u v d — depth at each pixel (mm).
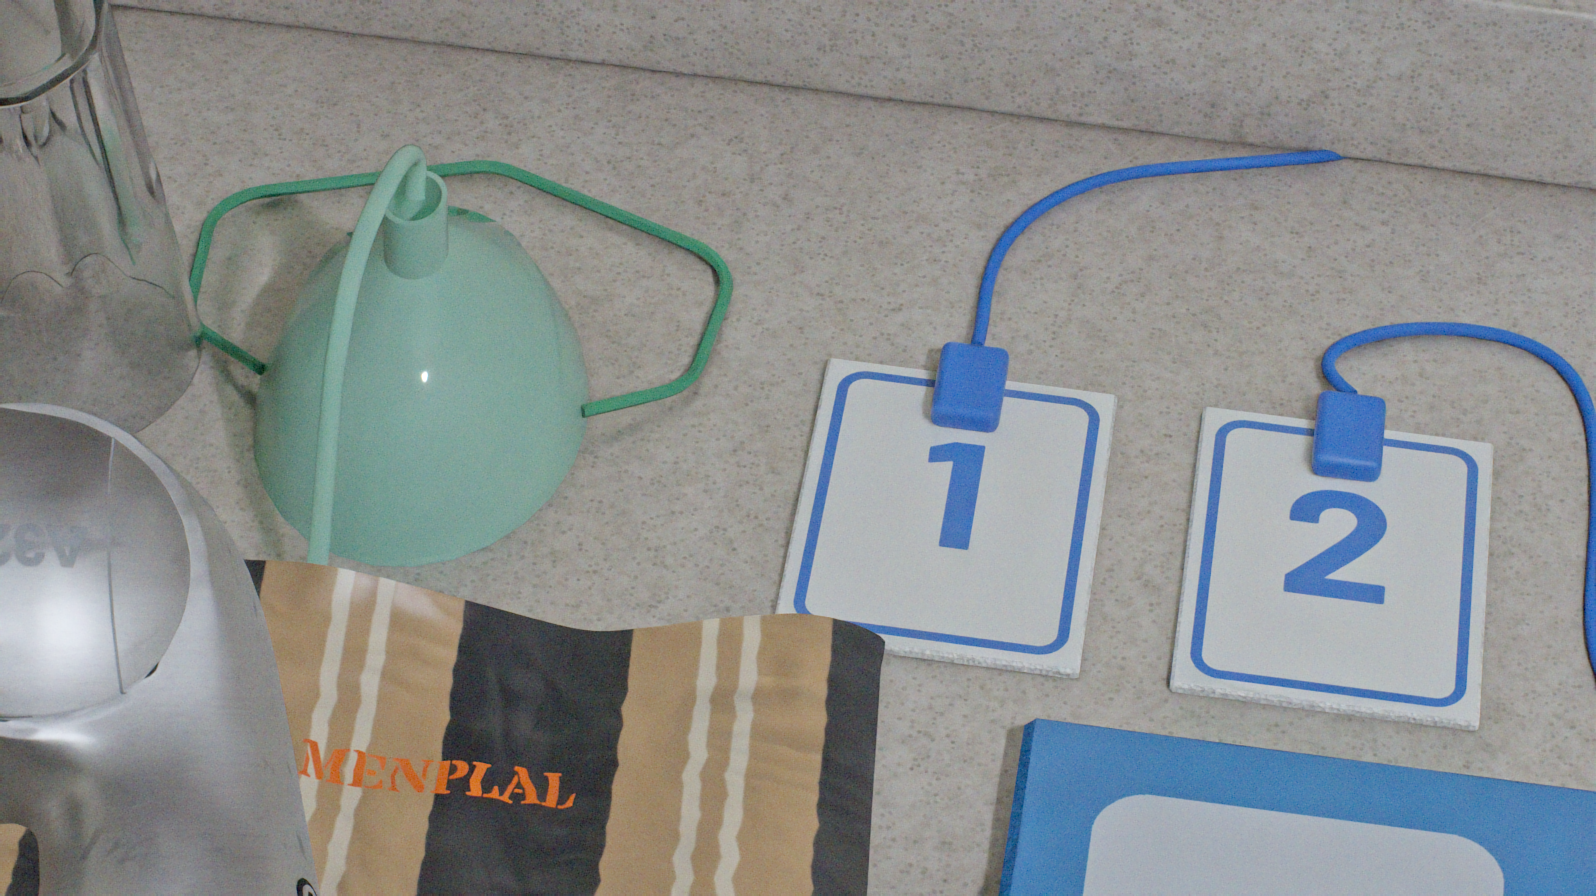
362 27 1360
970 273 1298
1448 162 1335
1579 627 1205
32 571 780
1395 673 1185
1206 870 1120
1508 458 1251
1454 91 1315
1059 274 1299
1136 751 1148
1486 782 1145
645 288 1288
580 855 1125
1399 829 1132
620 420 1248
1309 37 1309
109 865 771
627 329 1275
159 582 792
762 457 1240
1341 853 1125
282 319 1272
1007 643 1187
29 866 1106
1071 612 1196
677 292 1287
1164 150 1341
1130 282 1298
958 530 1217
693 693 1161
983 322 1272
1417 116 1324
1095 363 1273
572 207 1312
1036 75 1335
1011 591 1201
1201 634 1192
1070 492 1229
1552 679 1191
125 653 785
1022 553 1211
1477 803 1139
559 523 1218
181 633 796
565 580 1203
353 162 1323
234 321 1271
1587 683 1190
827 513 1219
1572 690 1188
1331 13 1301
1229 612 1199
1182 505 1233
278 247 1294
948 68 1338
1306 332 1286
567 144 1332
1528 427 1261
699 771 1138
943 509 1222
